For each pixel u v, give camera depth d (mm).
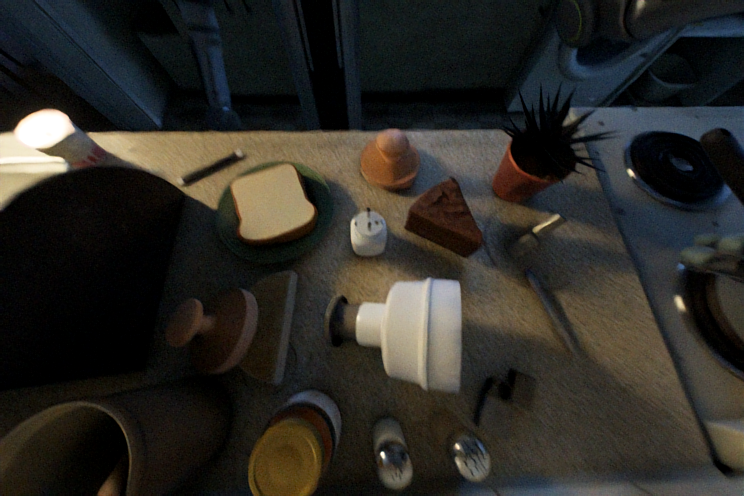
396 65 1431
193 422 234
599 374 321
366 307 286
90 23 1209
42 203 220
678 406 310
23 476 187
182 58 1478
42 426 187
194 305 264
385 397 308
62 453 211
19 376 201
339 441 292
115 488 161
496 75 1525
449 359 216
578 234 389
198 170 410
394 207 400
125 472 180
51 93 1685
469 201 406
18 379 200
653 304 367
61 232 233
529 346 331
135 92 1442
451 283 258
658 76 1814
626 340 336
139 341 309
